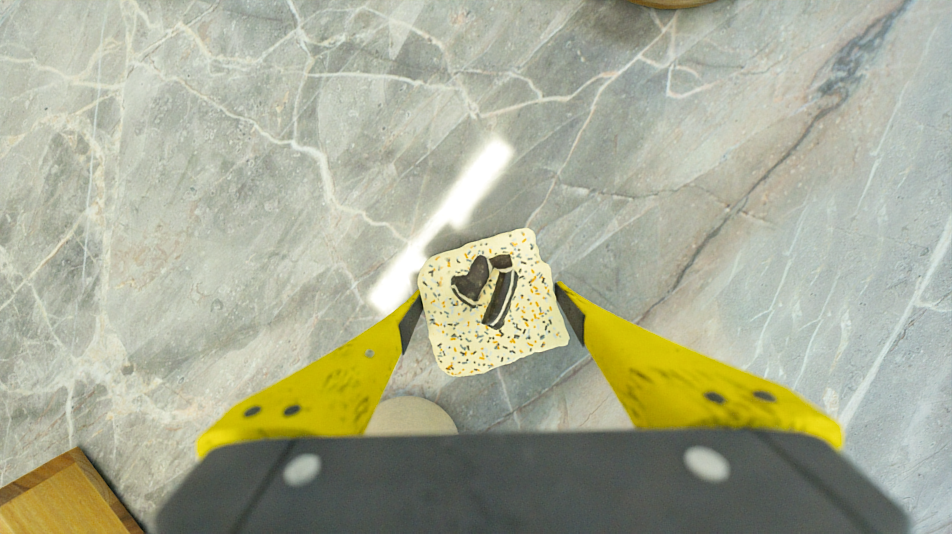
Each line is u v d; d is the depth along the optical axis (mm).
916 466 236
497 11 210
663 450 62
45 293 243
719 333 230
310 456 67
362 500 57
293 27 215
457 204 225
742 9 205
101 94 224
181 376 247
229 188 229
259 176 227
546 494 55
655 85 212
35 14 220
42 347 248
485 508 54
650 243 224
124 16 218
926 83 206
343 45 215
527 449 65
